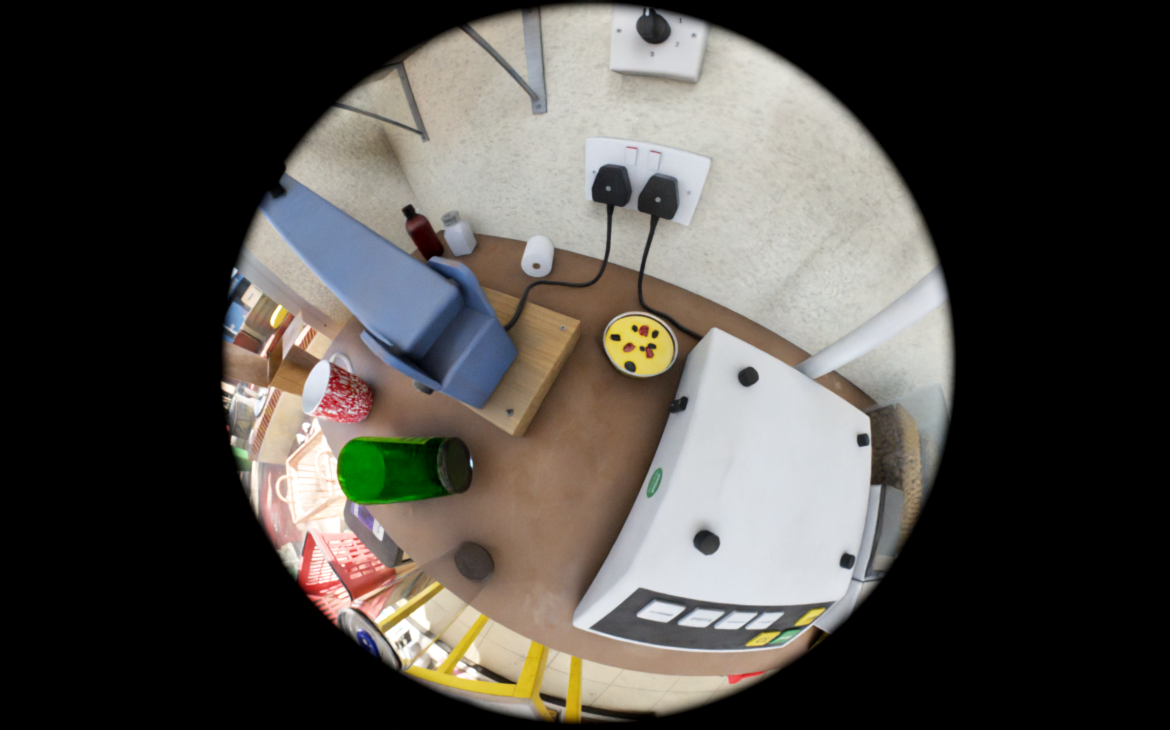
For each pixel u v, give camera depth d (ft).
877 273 0.373
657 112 0.419
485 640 1.596
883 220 0.232
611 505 0.639
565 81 0.383
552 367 0.754
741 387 0.542
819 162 0.276
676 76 0.251
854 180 0.229
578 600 0.471
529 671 0.382
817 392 0.525
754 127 0.318
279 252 0.410
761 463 0.440
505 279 1.118
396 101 0.403
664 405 0.801
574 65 0.317
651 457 0.714
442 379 0.444
